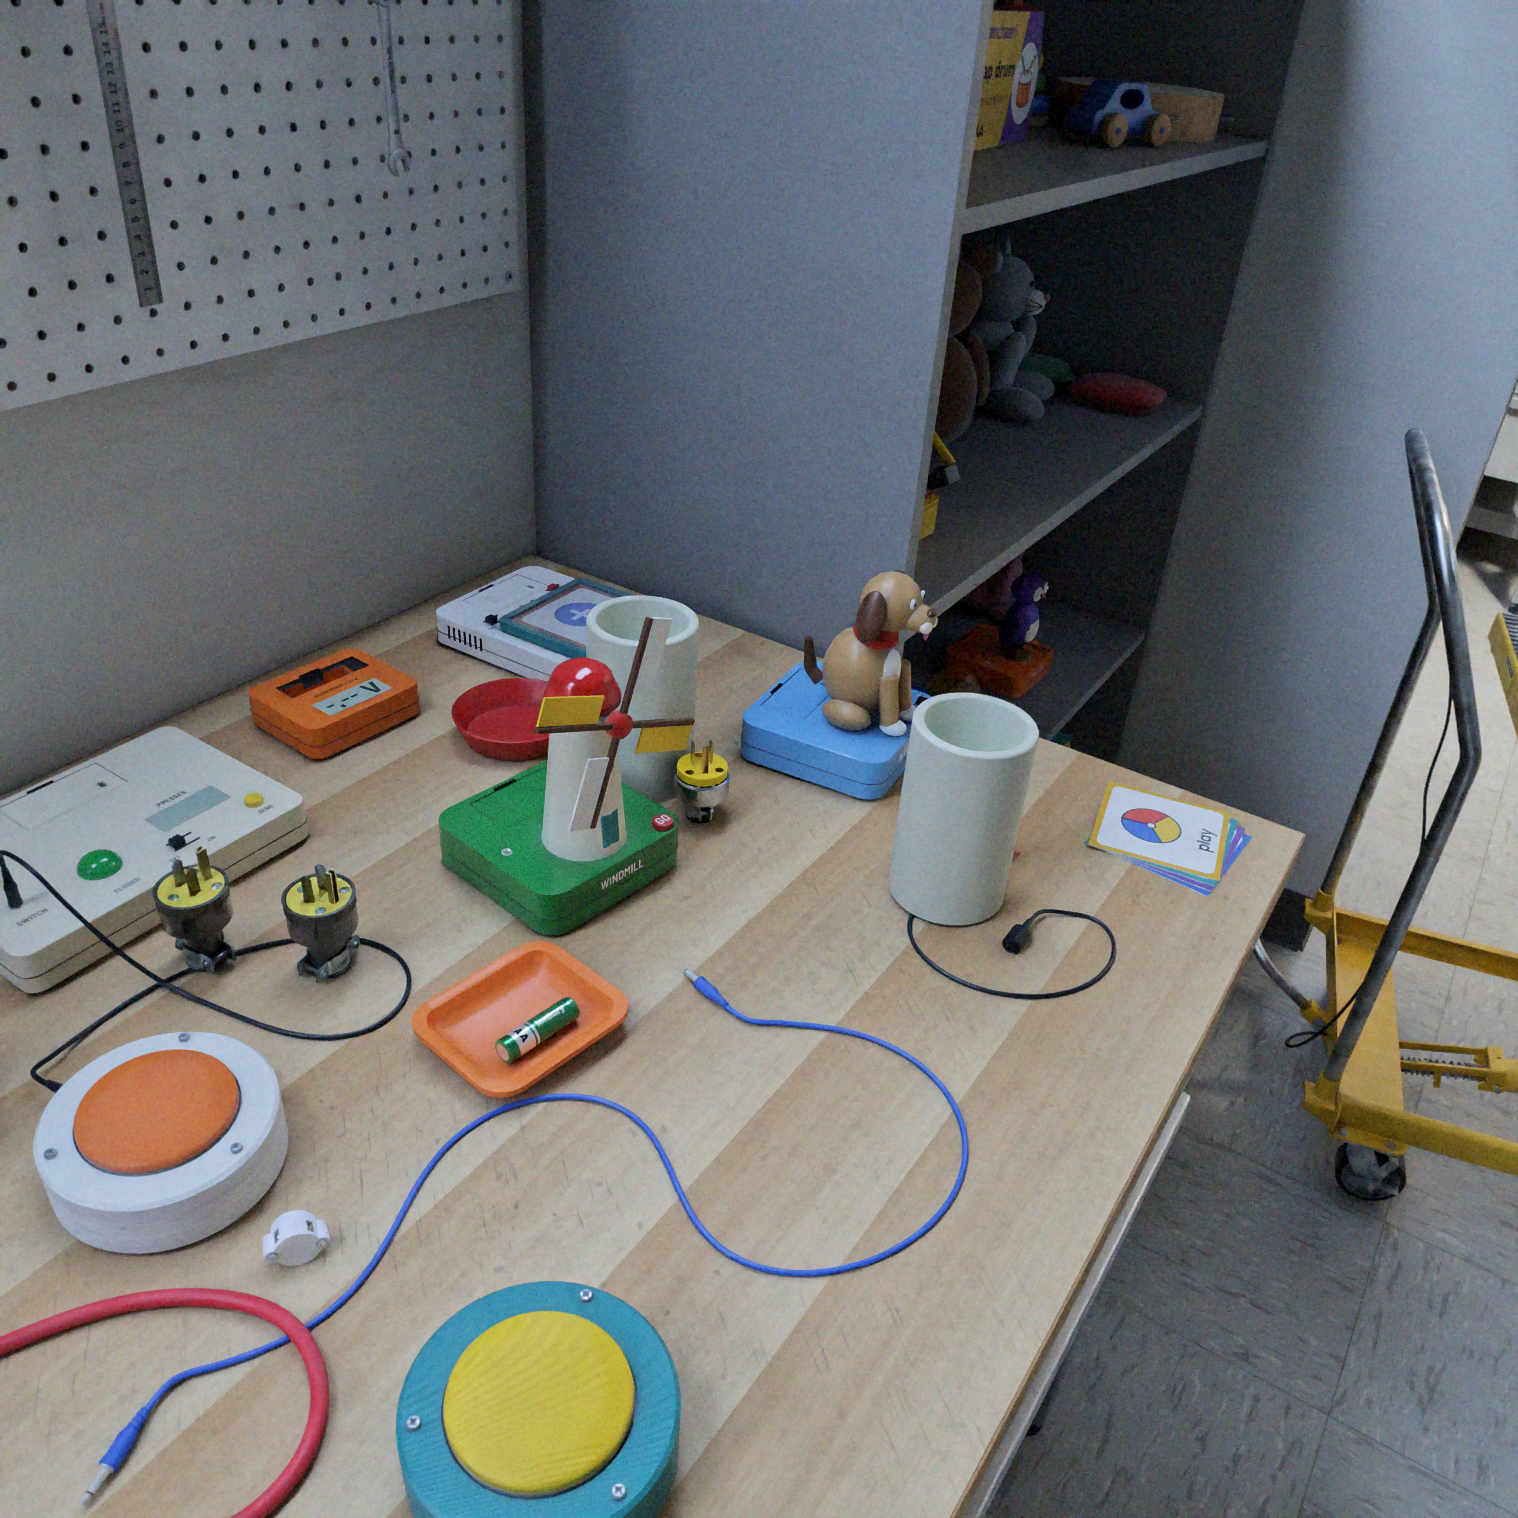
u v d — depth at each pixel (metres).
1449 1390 1.356
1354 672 1.747
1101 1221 0.614
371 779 0.894
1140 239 1.639
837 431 0.994
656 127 0.967
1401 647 1.697
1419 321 1.519
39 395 0.756
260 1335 0.536
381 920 0.768
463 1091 0.659
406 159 0.866
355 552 1.047
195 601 0.931
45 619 0.836
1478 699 2.739
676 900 0.802
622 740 0.860
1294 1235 1.521
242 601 0.968
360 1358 0.531
